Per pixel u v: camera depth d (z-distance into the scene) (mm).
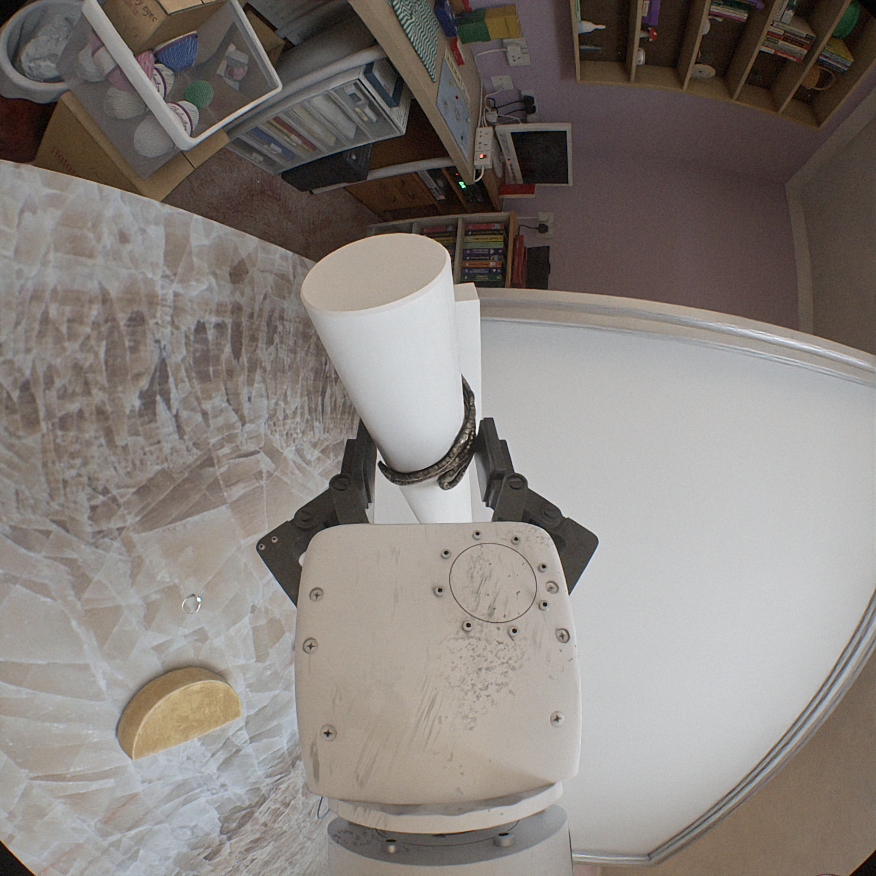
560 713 77
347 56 494
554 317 377
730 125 795
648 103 885
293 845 314
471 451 185
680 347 361
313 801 392
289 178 1023
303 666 84
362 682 81
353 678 82
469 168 956
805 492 308
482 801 56
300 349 339
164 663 195
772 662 330
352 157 938
